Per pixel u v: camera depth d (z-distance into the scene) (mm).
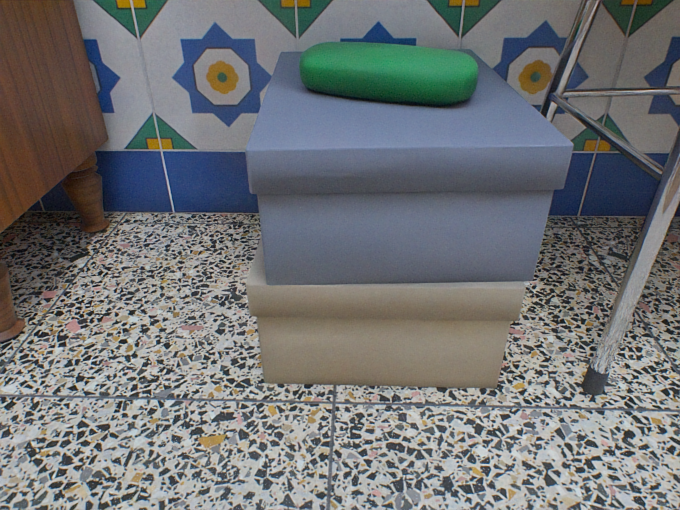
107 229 753
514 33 638
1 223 505
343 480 412
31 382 504
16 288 633
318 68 452
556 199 754
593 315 579
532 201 391
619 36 635
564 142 367
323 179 374
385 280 428
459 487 406
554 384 494
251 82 682
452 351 467
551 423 456
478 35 640
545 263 667
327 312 443
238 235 734
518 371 509
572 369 510
